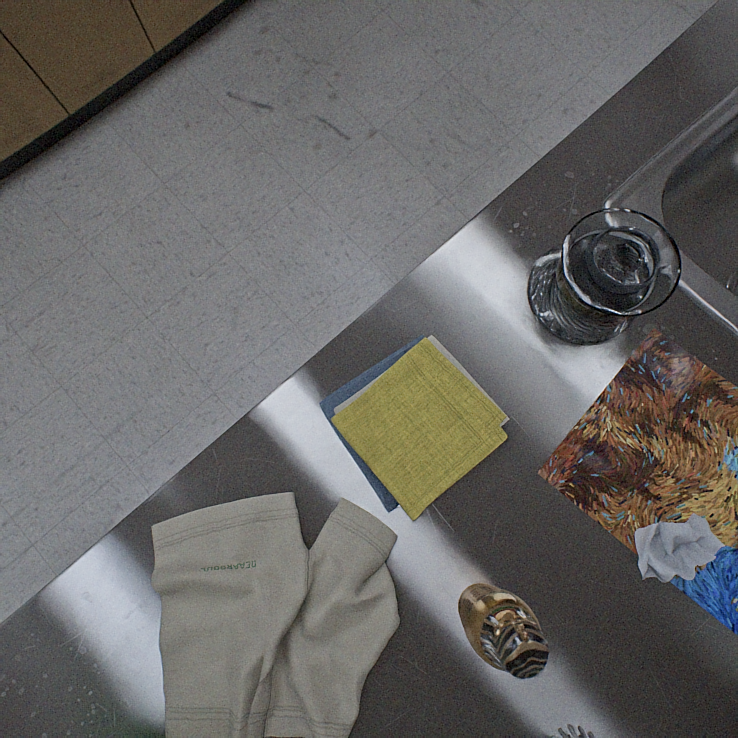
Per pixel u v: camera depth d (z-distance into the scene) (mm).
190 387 1511
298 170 1642
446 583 537
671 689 519
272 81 1703
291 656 512
